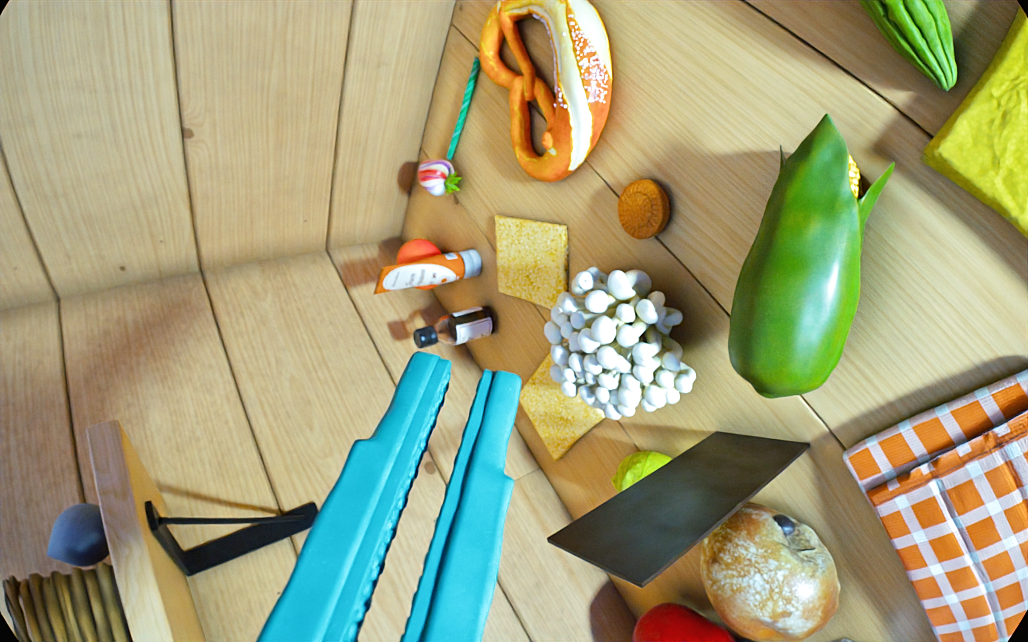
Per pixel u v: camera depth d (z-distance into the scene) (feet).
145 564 0.905
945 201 0.768
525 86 1.452
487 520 0.347
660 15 1.117
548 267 1.622
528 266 1.705
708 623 1.322
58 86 1.239
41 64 1.165
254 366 1.855
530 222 1.643
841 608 1.066
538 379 1.809
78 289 1.762
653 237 1.287
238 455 1.633
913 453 0.857
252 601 1.379
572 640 1.597
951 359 0.810
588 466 1.720
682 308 1.264
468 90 1.747
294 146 1.841
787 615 0.994
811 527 1.098
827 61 0.866
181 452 1.572
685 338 1.278
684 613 1.380
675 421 1.365
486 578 0.314
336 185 2.088
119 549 0.903
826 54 0.864
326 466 1.711
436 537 0.332
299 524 1.543
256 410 1.751
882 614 0.986
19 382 1.500
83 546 1.057
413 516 1.700
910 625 0.935
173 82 1.432
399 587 1.541
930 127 0.759
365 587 0.308
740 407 1.192
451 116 1.910
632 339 1.092
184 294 1.943
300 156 1.888
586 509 1.786
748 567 1.055
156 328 1.811
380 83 1.832
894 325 0.879
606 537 0.905
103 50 1.246
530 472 1.949
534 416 1.884
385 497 0.348
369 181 2.166
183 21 1.316
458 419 1.995
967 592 0.780
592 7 1.231
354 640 0.296
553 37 1.265
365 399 1.920
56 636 0.816
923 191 0.793
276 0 1.415
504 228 1.766
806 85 0.907
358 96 1.825
